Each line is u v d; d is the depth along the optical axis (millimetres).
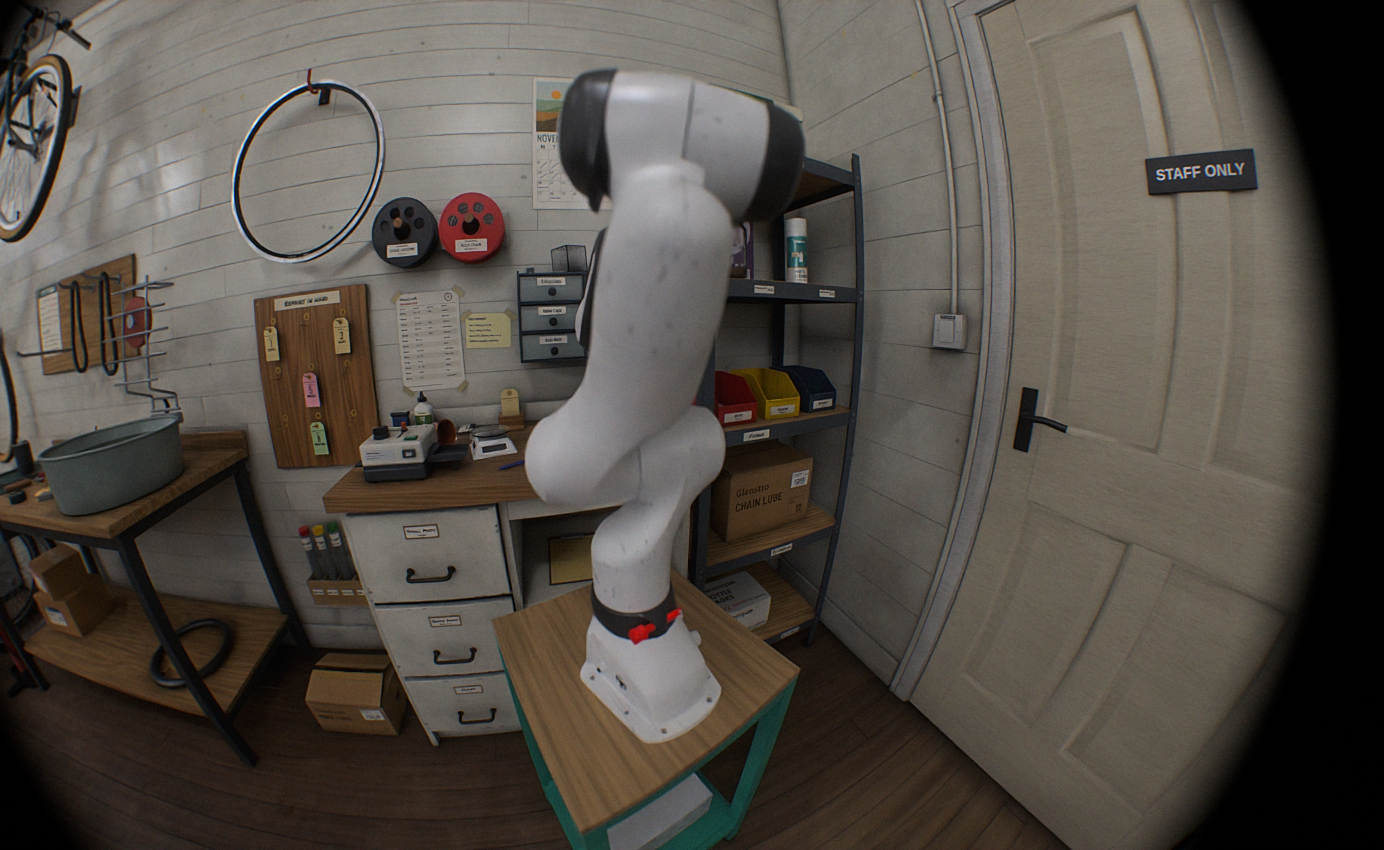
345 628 1069
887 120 861
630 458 382
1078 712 323
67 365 499
